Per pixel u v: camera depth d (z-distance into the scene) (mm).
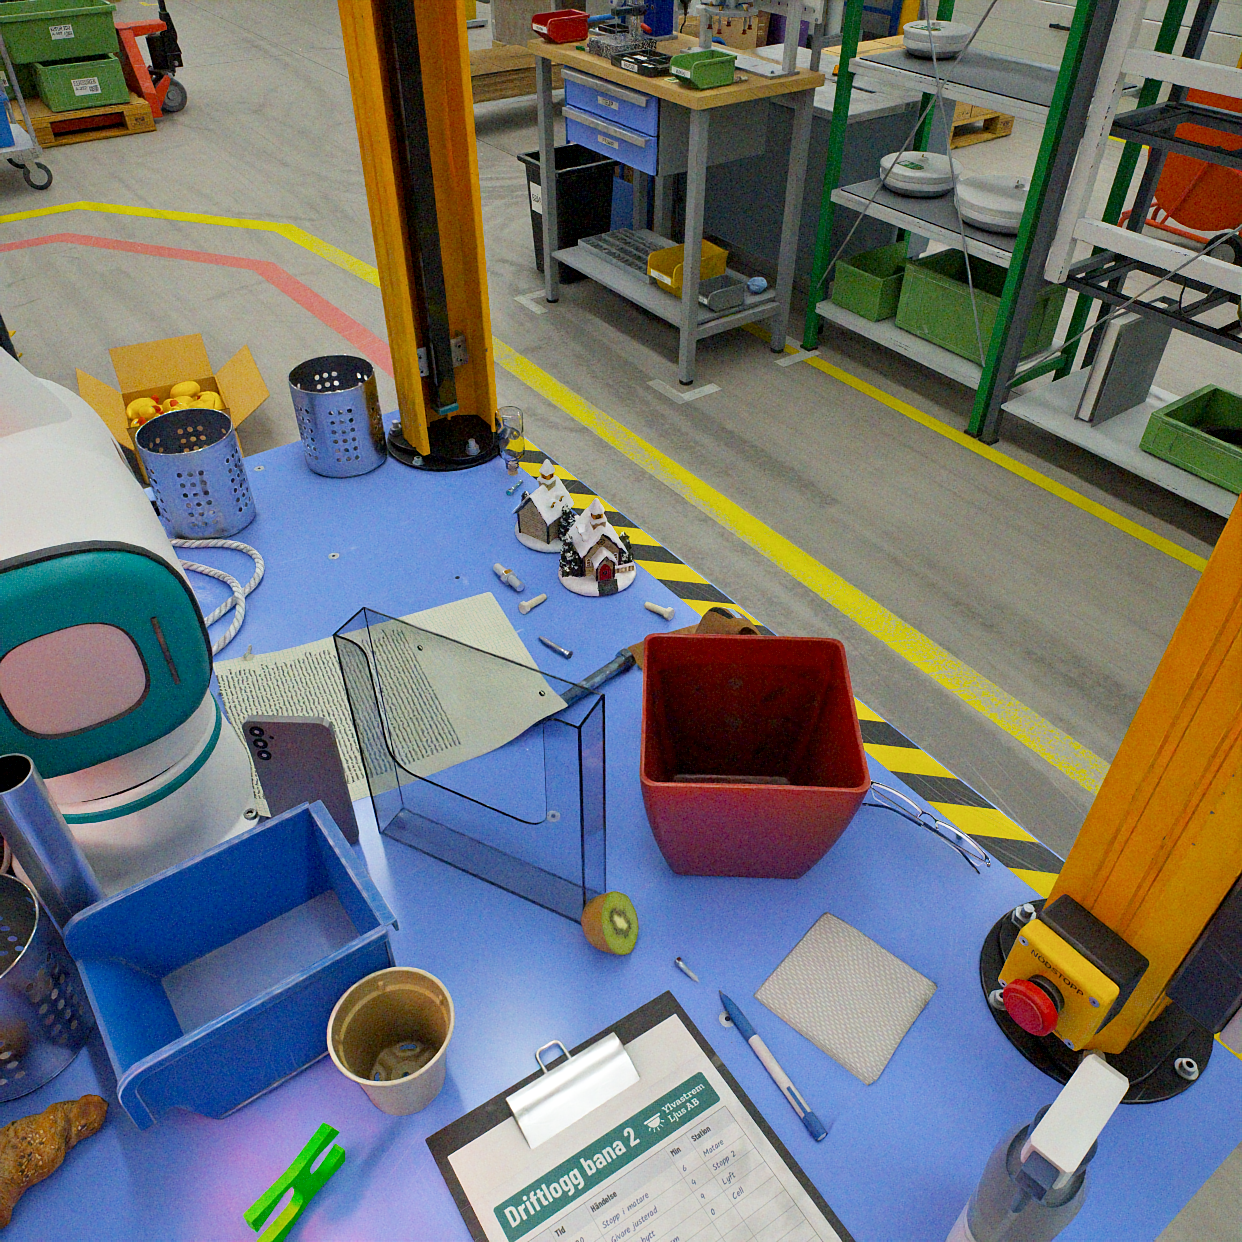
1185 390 3449
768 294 3543
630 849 985
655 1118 787
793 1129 786
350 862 821
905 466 3066
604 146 3293
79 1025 819
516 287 4073
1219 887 671
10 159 5120
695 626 1234
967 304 3127
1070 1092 558
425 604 1267
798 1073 819
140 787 886
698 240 3142
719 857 922
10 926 842
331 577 1307
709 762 1048
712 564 2687
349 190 4961
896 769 1065
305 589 1288
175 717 830
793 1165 763
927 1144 778
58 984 787
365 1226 732
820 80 3074
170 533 1364
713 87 2926
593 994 870
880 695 2317
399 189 1354
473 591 1287
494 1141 773
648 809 863
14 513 752
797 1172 759
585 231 4005
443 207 1392
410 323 1375
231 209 4743
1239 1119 794
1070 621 2520
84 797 861
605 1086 801
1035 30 6130
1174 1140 781
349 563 1330
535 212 4027
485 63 5591
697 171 3000
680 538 2776
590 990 873
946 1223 736
